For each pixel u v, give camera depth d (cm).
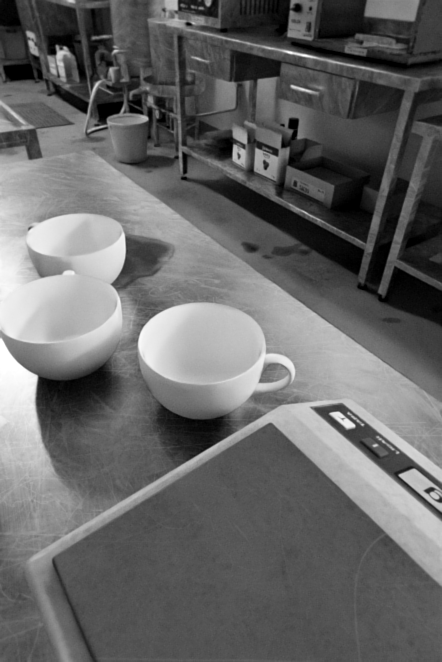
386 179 178.6
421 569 21.1
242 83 330.7
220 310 40.4
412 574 20.9
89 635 18.8
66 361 37.2
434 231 245.0
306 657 18.4
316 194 228.7
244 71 233.3
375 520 23.6
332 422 30.2
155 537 21.9
